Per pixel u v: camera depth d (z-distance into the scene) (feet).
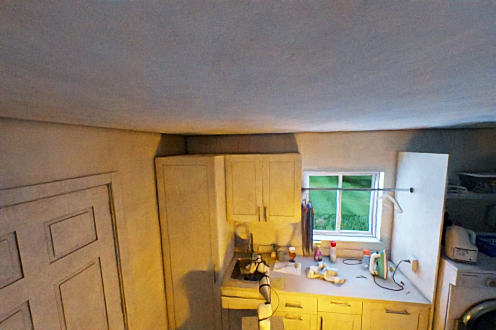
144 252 5.483
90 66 1.090
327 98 1.947
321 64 1.120
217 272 6.074
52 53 0.935
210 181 5.712
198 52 0.951
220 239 6.173
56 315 3.370
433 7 0.664
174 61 1.046
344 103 2.200
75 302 3.687
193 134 7.170
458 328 4.788
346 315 5.686
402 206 6.521
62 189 3.390
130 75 1.236
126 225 4.848
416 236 5.847
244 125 4.358
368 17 0.711
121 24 0.725
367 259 6.628
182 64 1.086
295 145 7.238
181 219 6.033
